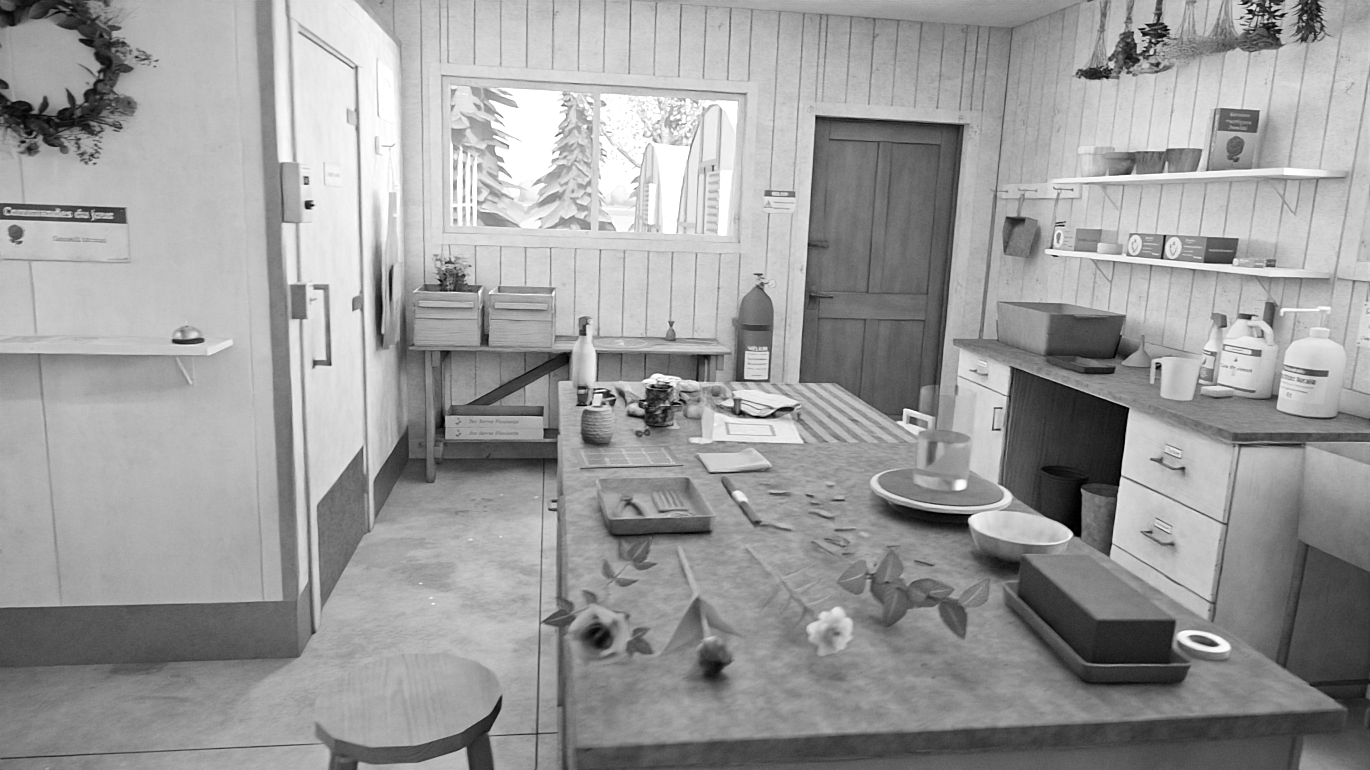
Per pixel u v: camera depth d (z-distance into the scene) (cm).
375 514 428.3
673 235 534.5
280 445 284.6
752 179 529.5
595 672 117.3
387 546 396.2
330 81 333.2
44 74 256.5
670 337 524.4
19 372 270.0
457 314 470.9
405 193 504.0
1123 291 429.3
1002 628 134.6
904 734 106.9
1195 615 141.7
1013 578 153.6
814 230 551.0
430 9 488.3
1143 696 116.7
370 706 158.3
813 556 159.9
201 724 259.0
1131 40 405.5
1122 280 430.2
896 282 565.8
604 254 525.9
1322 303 318.7
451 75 496.1
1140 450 318.4
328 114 330.8
